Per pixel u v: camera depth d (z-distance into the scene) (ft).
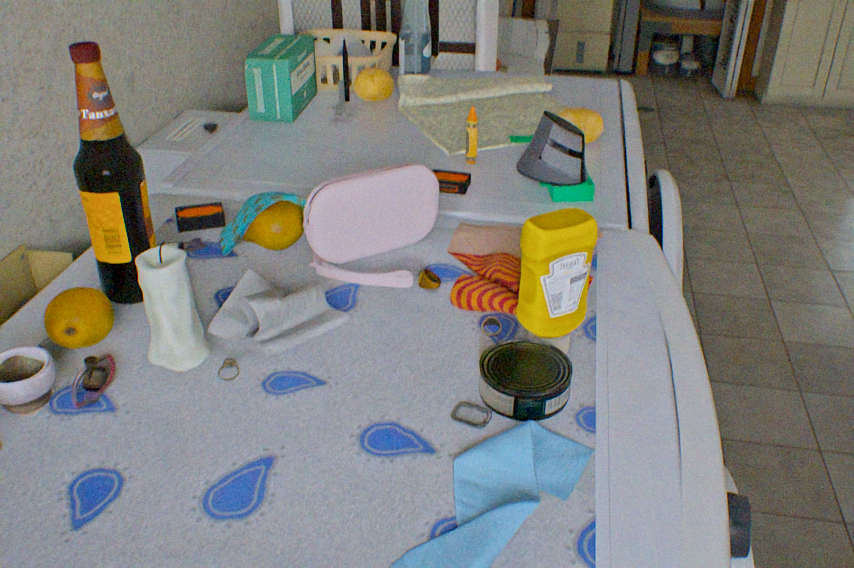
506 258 3.144
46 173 3.747
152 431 2.361
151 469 2.228
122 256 2.812
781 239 10.332
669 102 14.956
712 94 15.376
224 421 2.401
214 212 3.484
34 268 3.675
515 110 4.845
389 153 4.292
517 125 4.624
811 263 9.803
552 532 2.043
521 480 2.183
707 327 8.603
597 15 15.802
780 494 6.544
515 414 2.389
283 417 2.408
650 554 2.006
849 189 11.677
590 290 3.050
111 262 2.821
